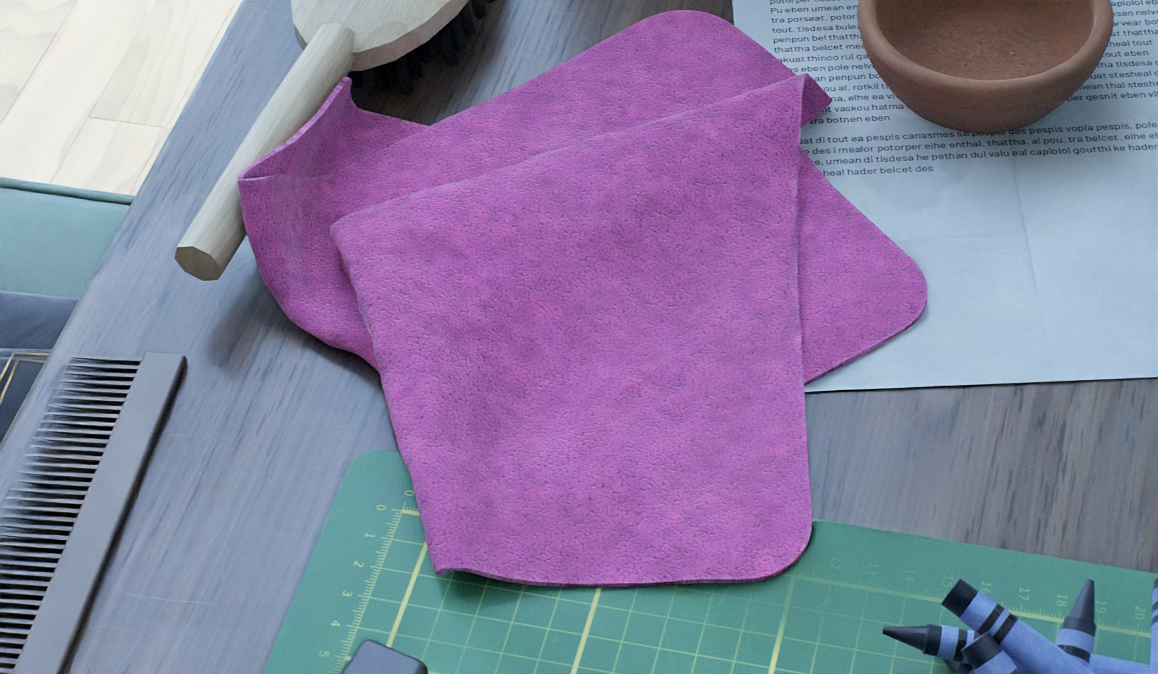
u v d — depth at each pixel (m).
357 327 0.669
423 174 0.718
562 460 0.631
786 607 0.597
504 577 0.603
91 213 1.143
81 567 0.621
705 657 0.588
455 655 0.594
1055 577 0.598
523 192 0.688
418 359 0.644
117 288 0.698
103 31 1.956
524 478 0.627
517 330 0.662
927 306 0.670
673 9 0.771
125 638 0.608
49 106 1.894
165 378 0.666
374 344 0.649
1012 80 0.688
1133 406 0.641
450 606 0.604
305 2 0.740
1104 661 0.565
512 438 0.639
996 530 0.614
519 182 0.691
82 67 1.925
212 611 0.613
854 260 0.682
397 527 0.623
